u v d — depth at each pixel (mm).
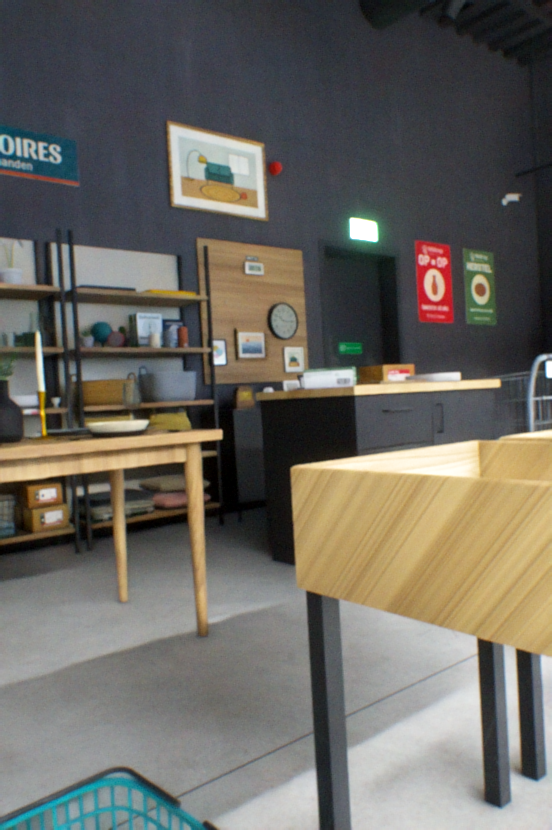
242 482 4792
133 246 4771
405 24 6689
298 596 2944
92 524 4137
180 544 4174
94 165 4599
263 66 5544
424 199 6824
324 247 5954
